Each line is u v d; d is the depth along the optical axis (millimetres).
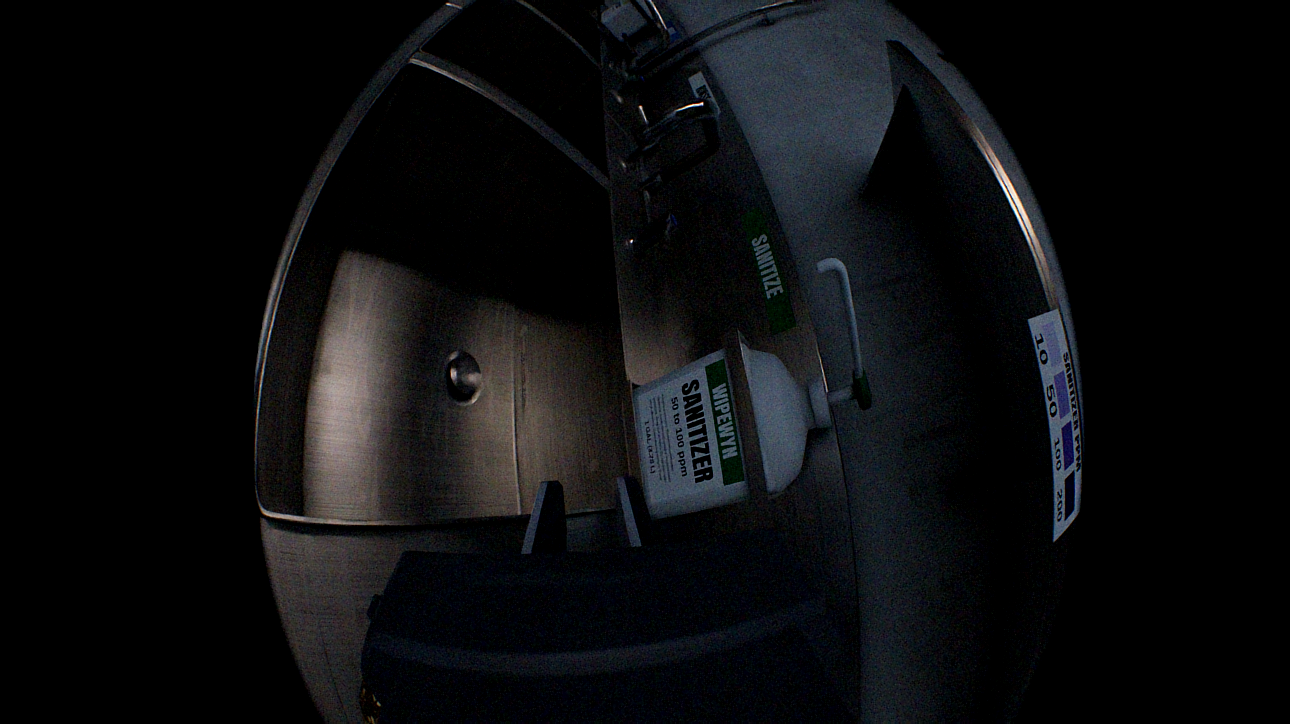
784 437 322
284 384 109
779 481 341
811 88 438
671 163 587
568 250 555
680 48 577
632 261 533
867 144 386
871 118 373
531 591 52
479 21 295
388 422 365
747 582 58
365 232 310
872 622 372
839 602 383
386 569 155
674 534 479
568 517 330
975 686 236
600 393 479
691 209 553
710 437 346
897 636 345
